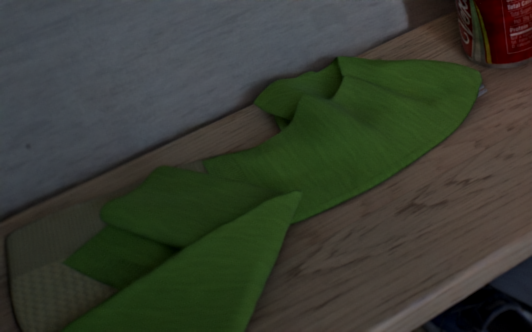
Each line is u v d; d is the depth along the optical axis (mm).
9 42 639
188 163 658
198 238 563
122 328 522
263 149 659
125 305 534
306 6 759
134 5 679
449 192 601
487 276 546
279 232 569
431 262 548
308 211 603
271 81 763
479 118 667
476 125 660
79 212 629
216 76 734
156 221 580
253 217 572
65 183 693
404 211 592
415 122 663
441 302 532
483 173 612
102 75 683
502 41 705
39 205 660
